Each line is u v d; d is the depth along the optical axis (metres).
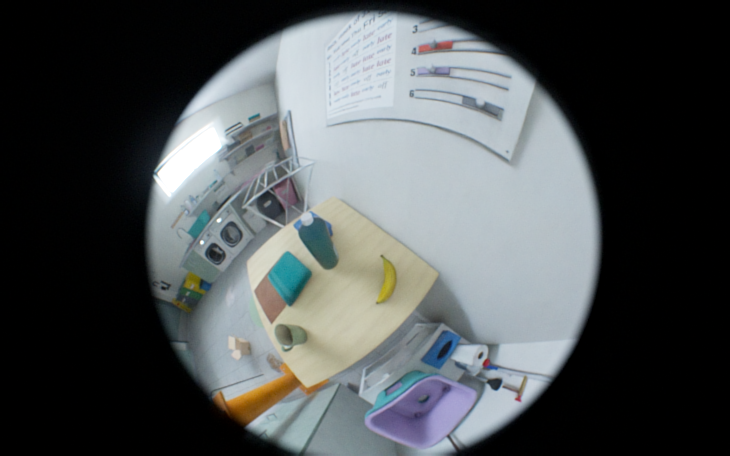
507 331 0.163
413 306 0.348
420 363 0.345
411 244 0.474
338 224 0.557
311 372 0.169
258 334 0.563
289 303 0.308
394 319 0.324
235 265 1.030
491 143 0.079
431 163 0.229
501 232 0.164
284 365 0.430
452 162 0.187
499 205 0.145
